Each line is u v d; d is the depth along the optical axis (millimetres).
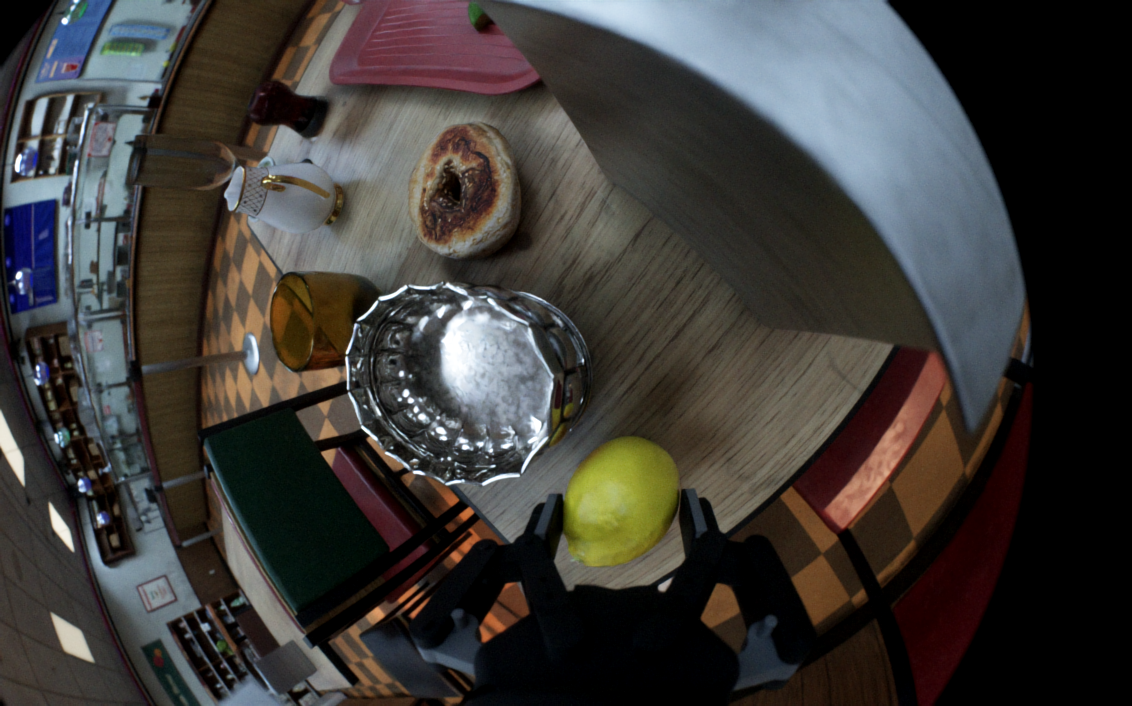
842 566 507
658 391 180
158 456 3434
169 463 3675
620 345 189
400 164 255
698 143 56
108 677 1603
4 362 1546
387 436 227
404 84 214
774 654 51
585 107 89
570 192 186
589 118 97
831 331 63
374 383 247
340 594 448
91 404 2299
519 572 135
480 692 72
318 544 482
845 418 113
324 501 541
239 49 1355
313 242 339
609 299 187
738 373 152
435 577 1471
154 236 1971
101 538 3806
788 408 136
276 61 1657
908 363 188
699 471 171
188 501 4451
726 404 158
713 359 159
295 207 256
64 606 1569
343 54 254
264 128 1825
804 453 131
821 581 551
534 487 237
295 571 433
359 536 526
